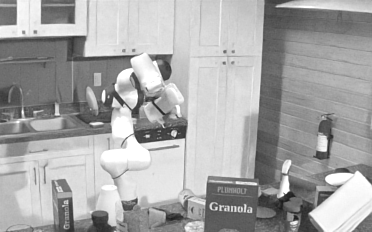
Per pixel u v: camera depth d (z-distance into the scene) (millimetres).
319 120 4356
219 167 4372
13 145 3403
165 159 4090
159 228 1588
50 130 3587
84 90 4220
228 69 4200
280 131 4846
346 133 4079
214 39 4073
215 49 4090
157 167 4067
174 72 4224
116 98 2410
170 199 4201
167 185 4155
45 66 3968
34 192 3556
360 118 3927
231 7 4084
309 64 4404
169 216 2109
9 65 3836
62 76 4091
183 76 4096
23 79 3922
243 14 4171
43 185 3583
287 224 1459
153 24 4056
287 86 4698
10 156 3415
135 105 2471
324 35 4200
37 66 3961
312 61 4366
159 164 4070
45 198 3611
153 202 4118
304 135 4546
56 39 3995
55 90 4087
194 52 3992
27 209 3561
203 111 4166
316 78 4342
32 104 4006
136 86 2071
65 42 4041
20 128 3828
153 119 2039
